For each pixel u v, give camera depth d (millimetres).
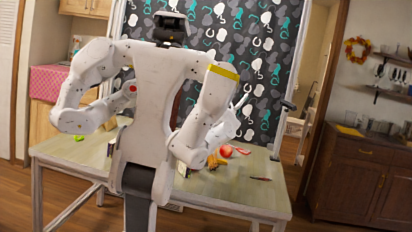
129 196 1190
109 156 1499
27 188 2355
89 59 1085
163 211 2497
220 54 2057
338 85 2796
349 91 2793
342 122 2858
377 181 2494
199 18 2032
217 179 1496
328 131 2731
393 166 2456
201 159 1141
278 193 1455
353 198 2546
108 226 2145
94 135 1749
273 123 2097
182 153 1102
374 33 2655
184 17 1110
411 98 2526
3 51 2483
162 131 1130
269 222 1303
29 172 2609
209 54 2067
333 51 2754
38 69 2451
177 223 2367
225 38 2031
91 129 1133
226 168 1649
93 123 1139
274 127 2102
